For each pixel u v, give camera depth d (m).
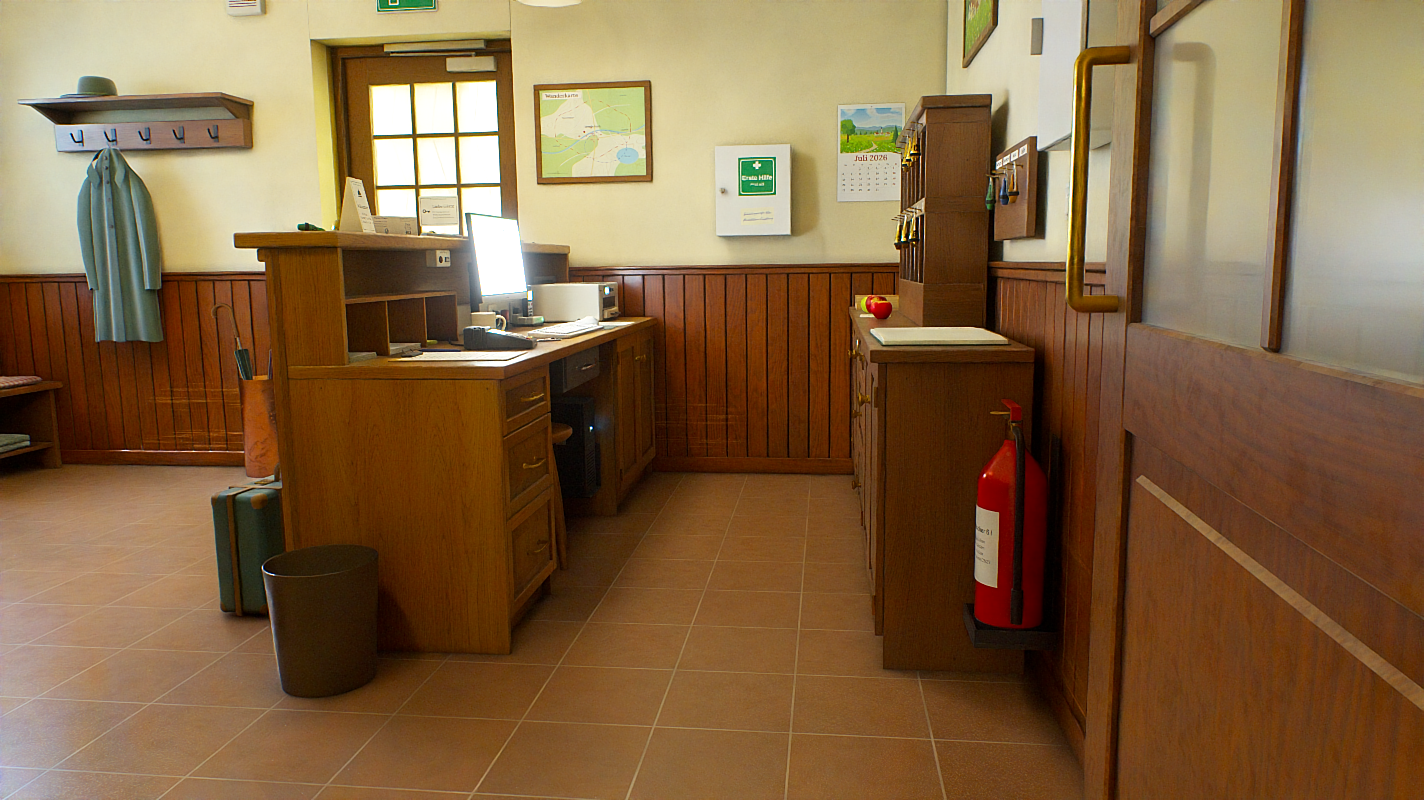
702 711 2.190
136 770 1.965
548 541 2.762
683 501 4.125
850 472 4.594
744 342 4.574
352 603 2.285
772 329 4.549
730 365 4.597
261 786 1.898
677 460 4.689
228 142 4.682
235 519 2.777
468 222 3.211
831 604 2.862
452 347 2.980
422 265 3.315
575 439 3.690
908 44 4.315
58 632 2.723
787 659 2.471
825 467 4.605
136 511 4.080
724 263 4.550
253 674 2.423
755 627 2.690
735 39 4.402
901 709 2.187
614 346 3.805
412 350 2.686
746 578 3.108
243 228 4.817
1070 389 2.029
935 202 2.910
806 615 2.776
